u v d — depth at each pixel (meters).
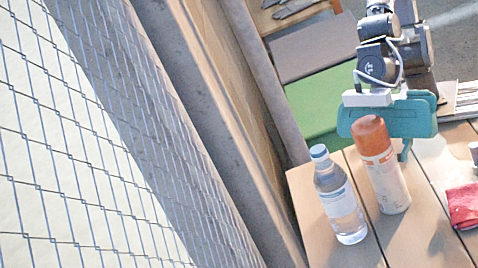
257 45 2.017
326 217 1.515
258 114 2.832
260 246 2.070
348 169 1.624
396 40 1.387
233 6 1.951
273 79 2.073
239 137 1.998
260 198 1.990
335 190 1.348
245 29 1.986
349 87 2.407
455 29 3.692
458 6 3.880
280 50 2.840
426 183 1.477
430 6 4.006
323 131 2.262
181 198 1.969
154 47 1.753
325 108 2.358
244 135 2.126
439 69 3.444
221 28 2.765
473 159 1.424
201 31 2.118
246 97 2.656
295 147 2.180
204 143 1.893
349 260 1.384
